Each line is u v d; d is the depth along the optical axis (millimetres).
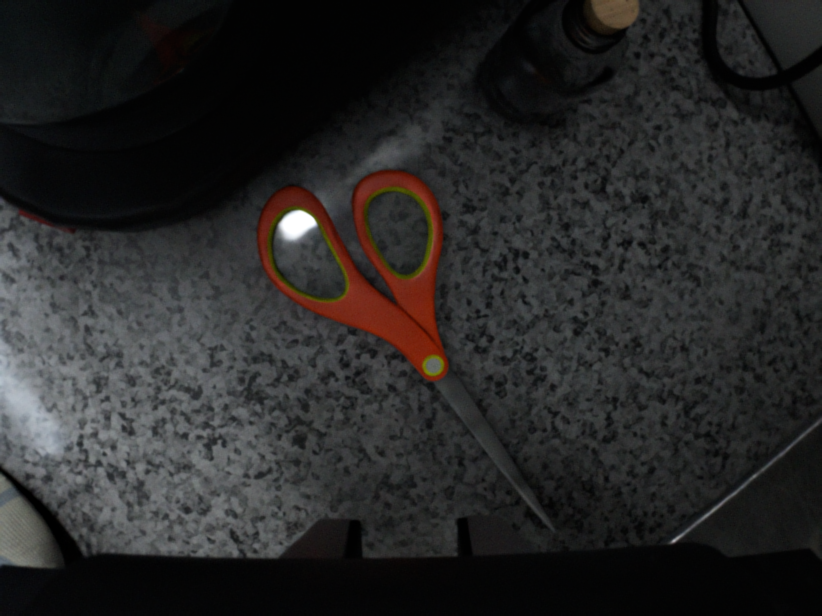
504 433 296
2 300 262
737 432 312
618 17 181
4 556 240
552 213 288
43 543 254
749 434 313
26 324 265
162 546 282
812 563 72
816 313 311
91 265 266
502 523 126
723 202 298
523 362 294
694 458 310
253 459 283
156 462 278
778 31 280
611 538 309
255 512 286
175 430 278
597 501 306
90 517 277
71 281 265
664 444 307
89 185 225
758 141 297
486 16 275
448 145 279
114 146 222
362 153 275
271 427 283
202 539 284
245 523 286
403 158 278
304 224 275
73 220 227
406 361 287
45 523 264
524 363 294
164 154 227
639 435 305
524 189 285
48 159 222
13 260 261
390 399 288
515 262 288
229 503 284
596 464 304
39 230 261
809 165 302
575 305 294
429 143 278
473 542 117
